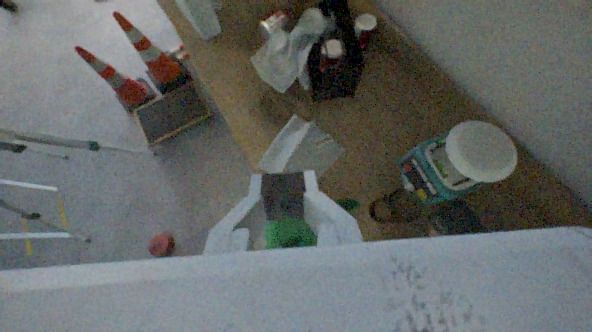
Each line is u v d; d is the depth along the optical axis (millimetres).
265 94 701
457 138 402
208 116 1600
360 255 55
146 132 1568
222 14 820
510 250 54
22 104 1844
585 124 413
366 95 683
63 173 1629
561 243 56
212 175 1573
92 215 1520
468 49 525
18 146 1273
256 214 84
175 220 1484
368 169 609
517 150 526
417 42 636
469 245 56
